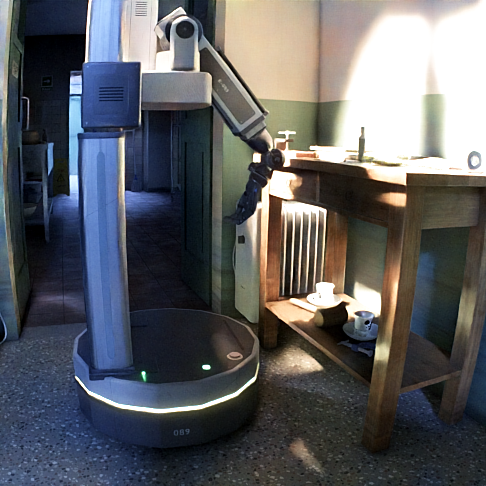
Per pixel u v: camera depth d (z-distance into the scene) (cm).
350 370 141.7
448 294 157.2
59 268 319.9
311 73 226.1
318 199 154.0
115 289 122.7
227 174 221.8
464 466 120.4
